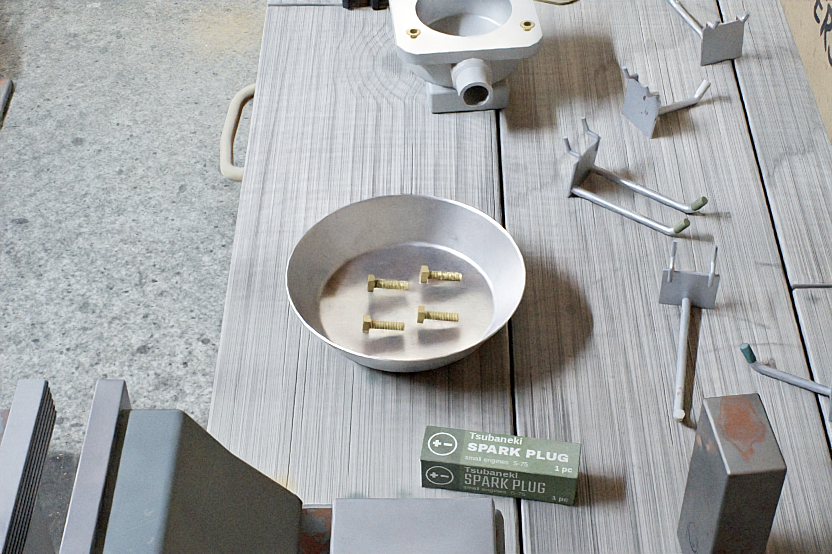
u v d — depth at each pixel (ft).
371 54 3.757
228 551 2.075
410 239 3.176
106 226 7.113
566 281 3.152
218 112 7.752
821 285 3.143
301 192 3.370
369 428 2.862
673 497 2.735
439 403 2.906
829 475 2.769
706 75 3.678
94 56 8.124
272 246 3.240
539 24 3.491
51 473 6.027
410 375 2.961
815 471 2.776
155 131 7.641
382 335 2.983
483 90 3.459
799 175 3.395
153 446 2.069
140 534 1.961
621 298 3.113
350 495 2.745
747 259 3.196
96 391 2.127
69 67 8.052
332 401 2.913
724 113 3.567
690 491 2.542
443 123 3.549
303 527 2.227
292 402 2.912
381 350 2.953
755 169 3.414
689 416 2.877
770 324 3.054
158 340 6.562
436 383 2.944
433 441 2.726
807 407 2.891
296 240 3.253
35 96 7.866
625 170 3.416
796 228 3.265
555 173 3.411
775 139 3.491
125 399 2.143
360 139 3.508
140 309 6.703
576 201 3.339
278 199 3.353
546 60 3.731
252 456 2.814
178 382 6.380
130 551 1.941
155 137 7.605
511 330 3.060
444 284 3.088
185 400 6.305
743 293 3.121
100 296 6.767
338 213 3.120
